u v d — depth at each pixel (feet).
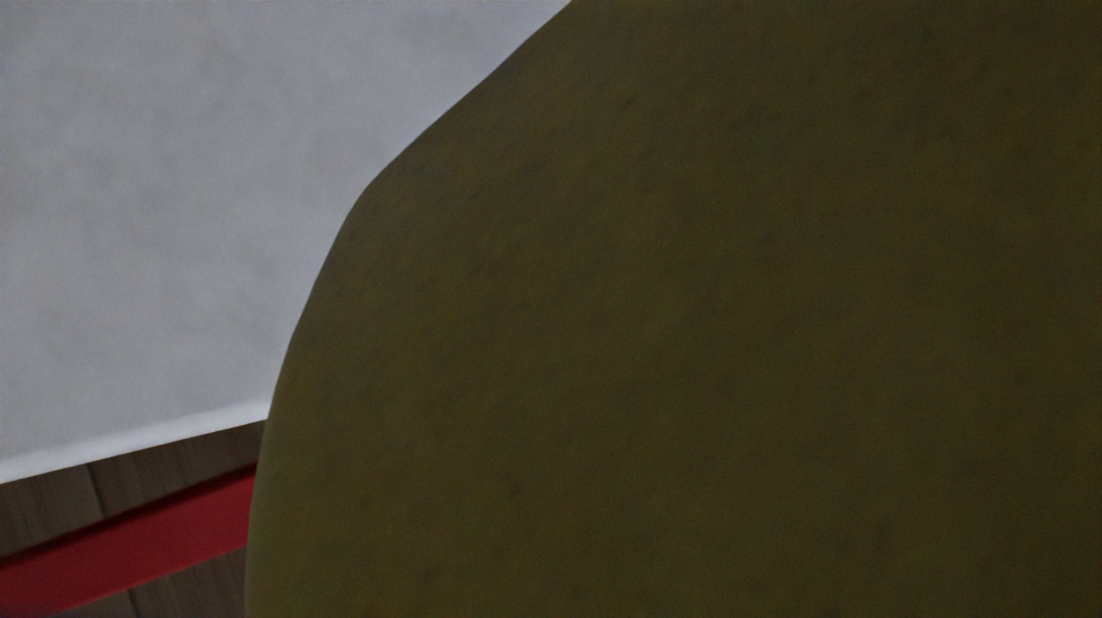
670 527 0.429
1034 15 0.442
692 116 0.490
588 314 0.472
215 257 0.866
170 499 3.206
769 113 0.473
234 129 0.855
